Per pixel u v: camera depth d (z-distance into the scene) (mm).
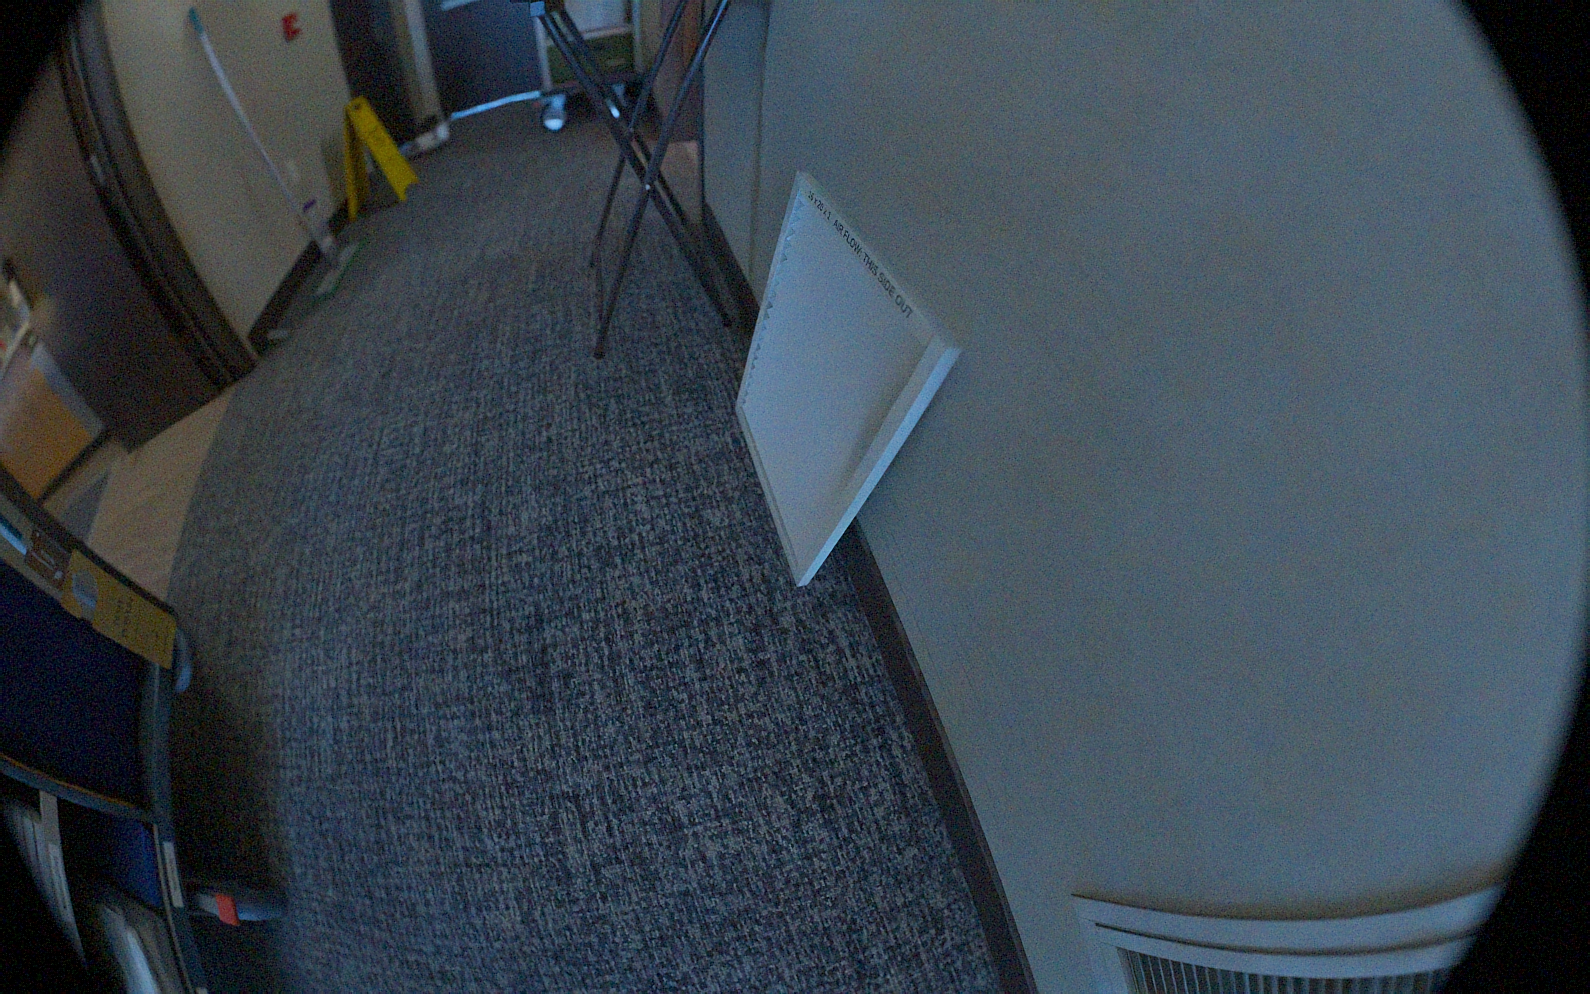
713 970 437
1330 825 84
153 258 472
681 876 518
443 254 1329
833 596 772
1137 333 220
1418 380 61
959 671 509
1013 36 212
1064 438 302
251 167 817
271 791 430
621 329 1104
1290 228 107
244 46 493
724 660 703
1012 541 383
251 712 498
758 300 1013
